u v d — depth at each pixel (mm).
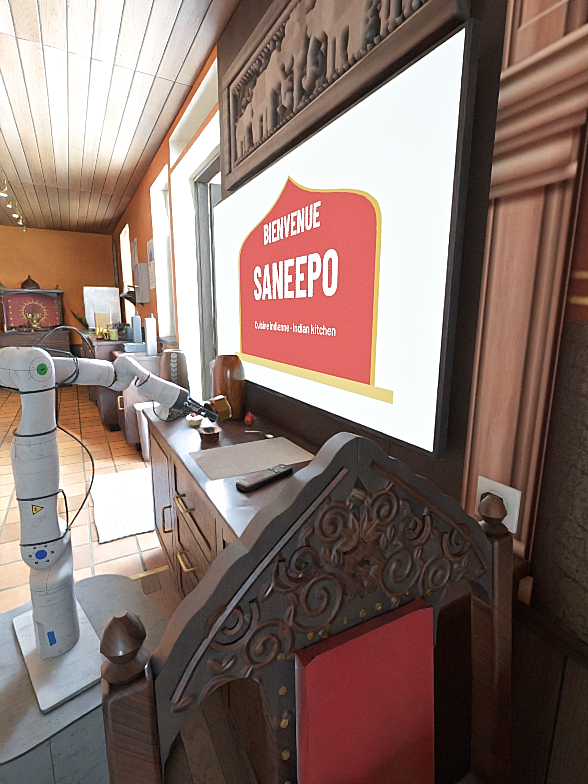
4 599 1566
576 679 652
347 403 1040
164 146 2742
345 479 346
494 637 457
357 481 363
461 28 662
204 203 2775
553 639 675
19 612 1104
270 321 1398
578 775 663
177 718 291
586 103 568
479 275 740
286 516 321
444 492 860
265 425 1530
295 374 1273
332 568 346
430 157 740
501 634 459
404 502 380
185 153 2320
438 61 706
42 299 5879
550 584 676
